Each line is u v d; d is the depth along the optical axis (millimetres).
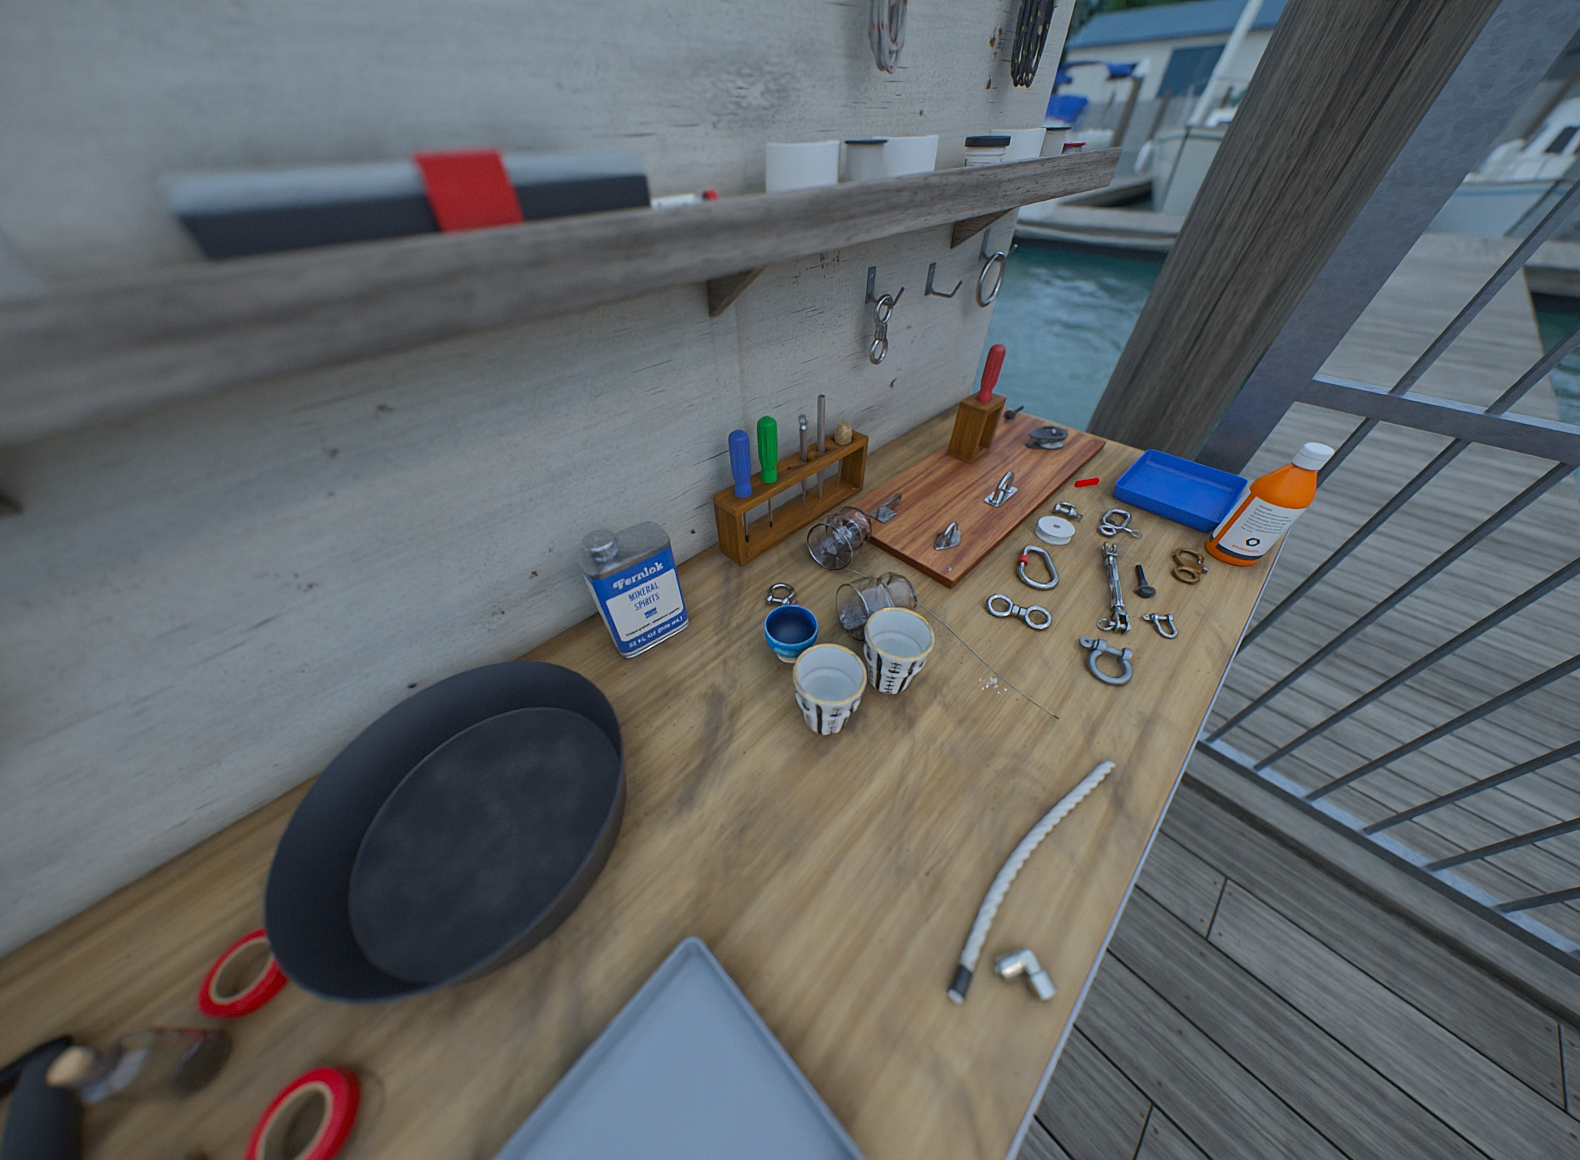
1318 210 954
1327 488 2426
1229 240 1038
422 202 278
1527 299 4616
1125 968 1088
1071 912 430
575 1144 337
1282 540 791
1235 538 728
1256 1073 965
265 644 444
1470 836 1265
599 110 420
